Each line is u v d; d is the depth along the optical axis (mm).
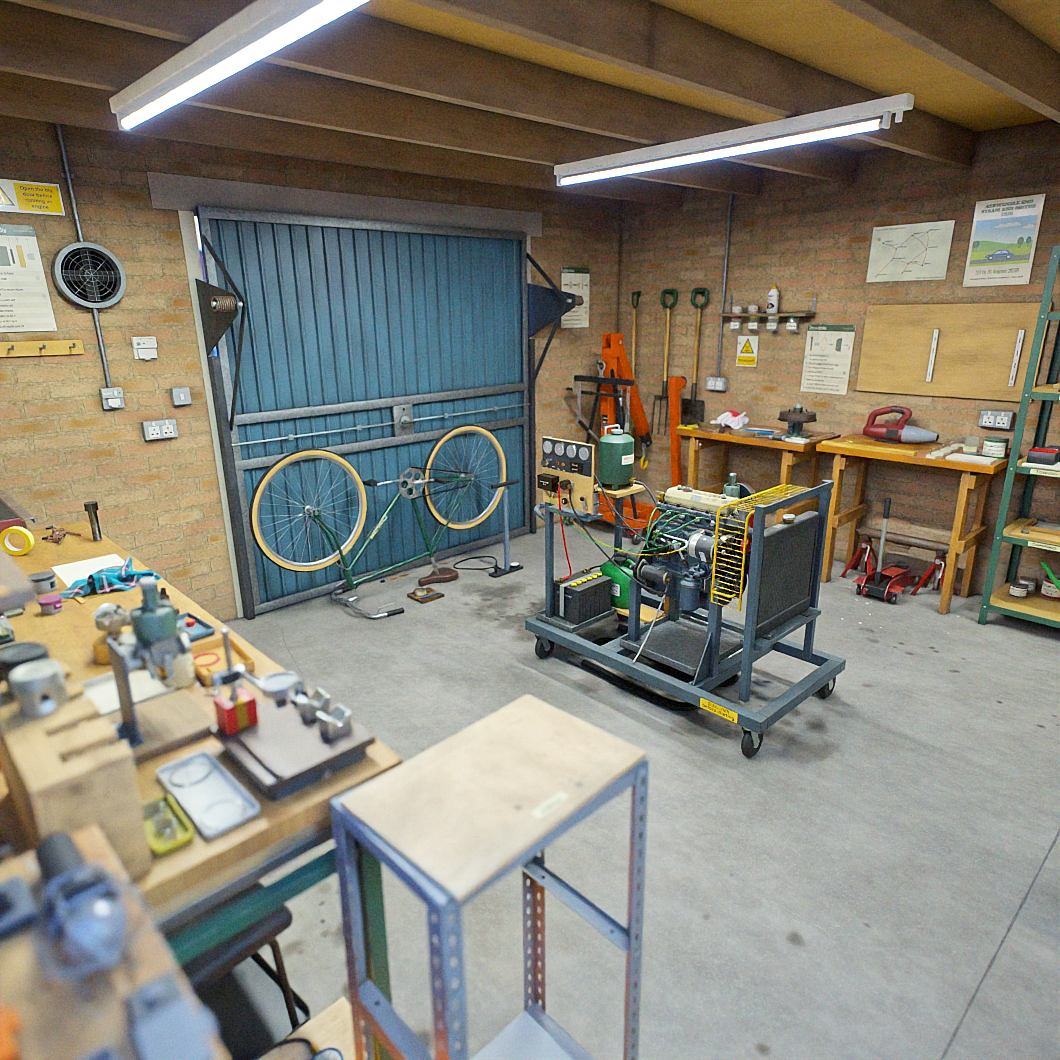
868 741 2876
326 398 4131
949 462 3797
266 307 3794
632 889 1335
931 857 2289
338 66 2082
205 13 1833
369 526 4523
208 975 1455
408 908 2114
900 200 4132
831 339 4556
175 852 1089
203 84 1885
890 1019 1788
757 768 2716
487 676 3401
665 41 2111
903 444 4232
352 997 1304
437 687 3311
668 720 3028
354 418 4286
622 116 2887
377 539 4578
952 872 2231
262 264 3736
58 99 2633
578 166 3388
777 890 2164
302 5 1504
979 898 2138
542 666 3487
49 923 724
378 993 1307
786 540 2756
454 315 4631
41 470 3292
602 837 2378
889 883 2189
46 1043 651
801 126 2635
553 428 5490
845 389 4558
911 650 3607
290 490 4110
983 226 3873
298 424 4049
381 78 2176
